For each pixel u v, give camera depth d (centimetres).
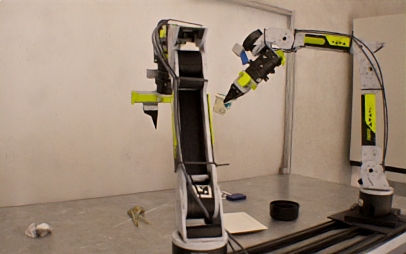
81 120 118.8
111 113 124.1
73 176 118.3
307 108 191.9
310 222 101.8
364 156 94.2
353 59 206.4
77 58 116.2
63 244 81.5
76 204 113.8
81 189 120.3
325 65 199.1
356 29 202.8
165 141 136.9
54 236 85.9
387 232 84.2
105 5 119.8
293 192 136.2
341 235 85.8
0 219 94.4
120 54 124.2
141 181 132.8
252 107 160.3
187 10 137.9
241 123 157.2
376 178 92.6
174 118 64.3
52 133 113.1
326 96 201.4
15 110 106.0
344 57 210.2
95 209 109.9
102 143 123.2
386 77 189.5
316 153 199.6
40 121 111.0
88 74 118.8
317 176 201.9
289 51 106.6
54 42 111.1
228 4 149.0
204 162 63.3
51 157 113.4
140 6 126.9
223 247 59.8
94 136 121.6
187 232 58.8
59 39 111.9
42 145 111.8
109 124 124.0
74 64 115.7
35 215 100.4
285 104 171.9
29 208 106.3
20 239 82.1
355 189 139.8
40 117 110.9
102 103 122.2
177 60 69.6
